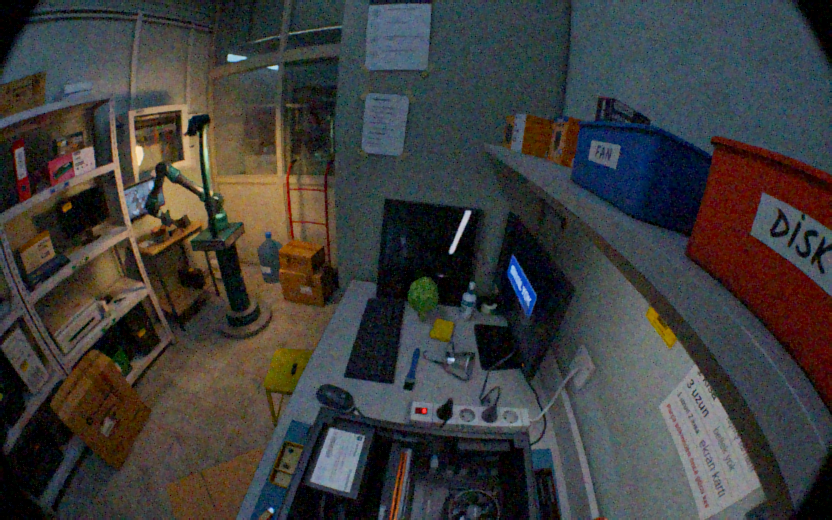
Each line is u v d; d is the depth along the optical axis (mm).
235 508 736
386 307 944
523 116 584
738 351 52
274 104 3075
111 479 482
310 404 592
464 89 778
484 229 993
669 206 157
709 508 95
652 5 242
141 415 903
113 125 787
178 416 1062
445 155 887
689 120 253
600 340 498
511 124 687
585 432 454
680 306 94
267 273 2366
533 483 304
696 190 145
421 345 825
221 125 2222
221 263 1619
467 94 784
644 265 128
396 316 902
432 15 665
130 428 778
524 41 672
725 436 133
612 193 200
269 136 2290
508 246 847
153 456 768
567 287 470
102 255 1097
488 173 898
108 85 794
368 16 674
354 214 1017
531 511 262
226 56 1899
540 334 561
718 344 65
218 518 652
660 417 265
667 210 159
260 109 2812
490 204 948
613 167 197
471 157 880
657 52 283
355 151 907
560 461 475
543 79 724
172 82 1399
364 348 766
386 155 906
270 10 1573
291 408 570
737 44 104
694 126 245
